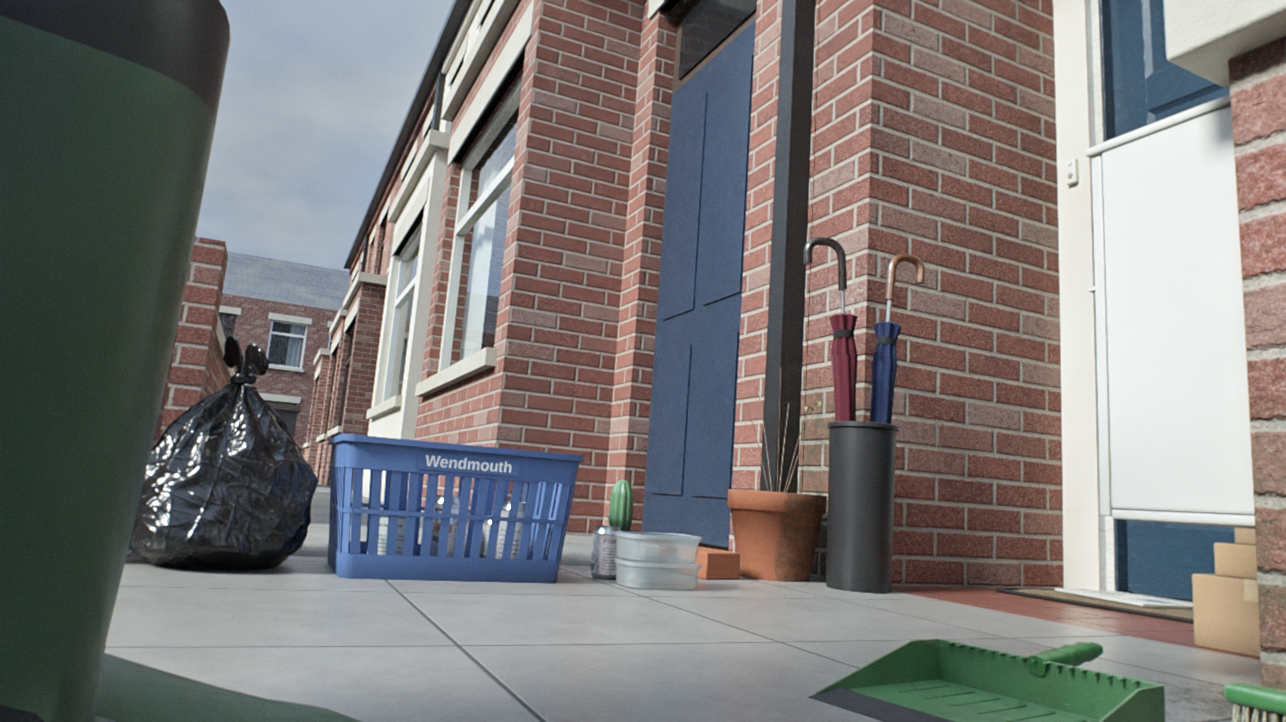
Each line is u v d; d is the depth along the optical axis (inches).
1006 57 102.20
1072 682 31.82
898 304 89.21
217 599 44.60
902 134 92.67
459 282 215.58
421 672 31.41
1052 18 107.25
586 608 51.95
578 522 142.53
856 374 79.37
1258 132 33.50
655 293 145.76
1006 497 92.70
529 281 144.12
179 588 47.38
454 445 61.16
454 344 212.98
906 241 90.88
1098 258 42.28
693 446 124.13
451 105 220.64
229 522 55.89
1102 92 100.54
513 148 207.65
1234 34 33.22
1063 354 99.36
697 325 128.35
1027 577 92.61
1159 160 39.82
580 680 32.06
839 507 76.61
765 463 94.97
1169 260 38.70
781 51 104.38
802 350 96.58
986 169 98.00
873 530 75.10
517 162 151.21
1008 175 99.57
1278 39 33.23
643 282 145.00
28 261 9.46
